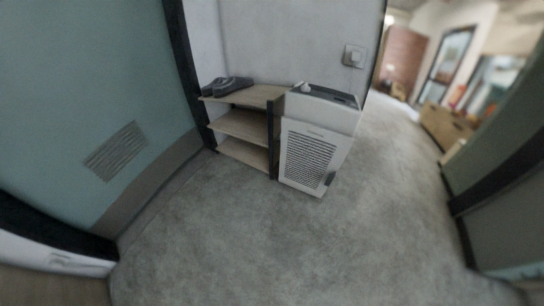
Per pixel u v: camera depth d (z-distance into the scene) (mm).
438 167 567
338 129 336
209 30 419
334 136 342
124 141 380
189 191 650
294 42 392
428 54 955
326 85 460
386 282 225
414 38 1022
